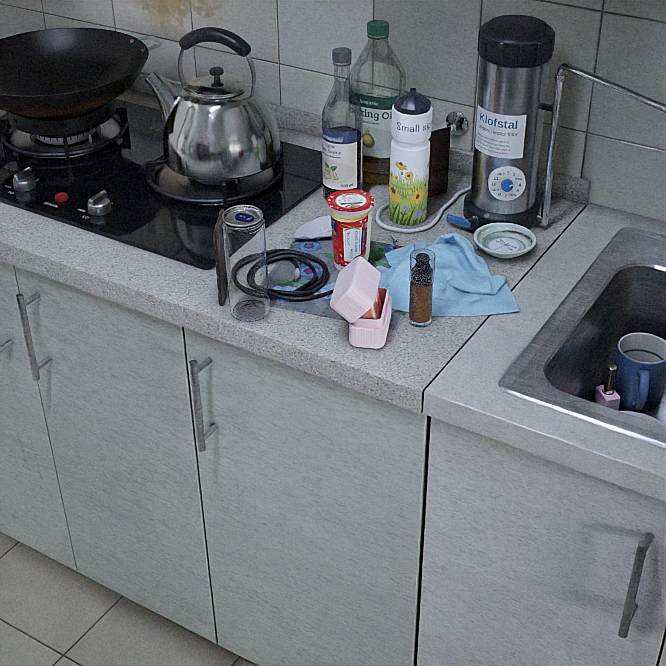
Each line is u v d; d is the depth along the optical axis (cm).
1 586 228.2
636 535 135.0
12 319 184.8
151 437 180.2
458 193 182.5
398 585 165.0
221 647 214.8
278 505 170.9
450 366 143.6
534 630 154.0
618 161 174.7
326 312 154.2
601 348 166.2
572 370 155.2
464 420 138.1
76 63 208.0
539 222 175.4
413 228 174.1
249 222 144.3
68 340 179.0
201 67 211.5
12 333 187.0
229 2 200.0
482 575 154.0
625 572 139.1
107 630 218.5
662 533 132.6
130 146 198.5
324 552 170.7
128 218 176.0
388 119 179.2
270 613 187.8
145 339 167.8
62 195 181.6
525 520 144.0
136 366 172.5
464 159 188.4
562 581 146.0
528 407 136.4
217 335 155.1
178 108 176.7
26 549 237.0
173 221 175.1
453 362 144.3
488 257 166.5
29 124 192.7
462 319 152.7
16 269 176.8
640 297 167.0
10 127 206.1
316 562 173.2
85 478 198.1
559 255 166.8
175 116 177.0
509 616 155.3
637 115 169.0
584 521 138.5
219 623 198.6
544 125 178.5
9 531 225.2
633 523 134.3
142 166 191.6
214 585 192.9
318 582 175.6
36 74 205.7
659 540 133.4
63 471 201.1
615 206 179.0
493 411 135.8
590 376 164.6
